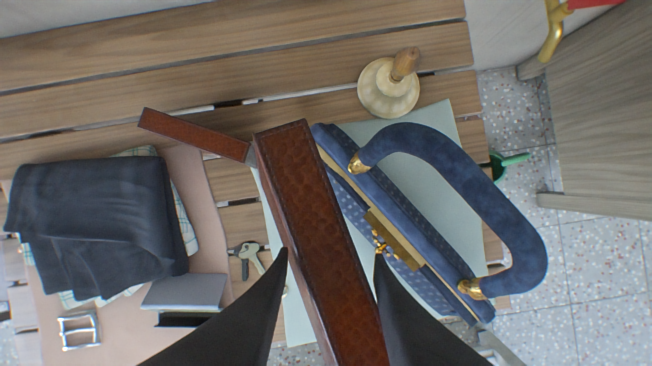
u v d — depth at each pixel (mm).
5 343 1312
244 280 556
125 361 560
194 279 546
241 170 559
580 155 1025
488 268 552
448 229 552
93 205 521
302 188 180
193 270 559
